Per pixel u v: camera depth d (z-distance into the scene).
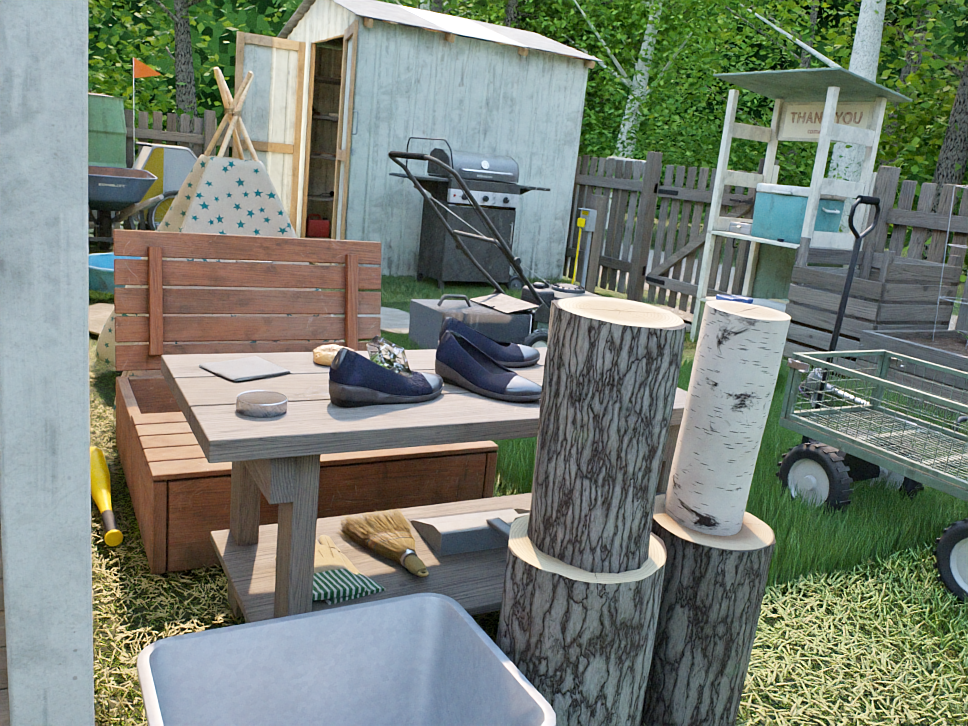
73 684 0.961
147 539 1.936
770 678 1.719
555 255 7.488
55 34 0.792
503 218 6.370
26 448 0.873
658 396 1.225
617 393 1.213
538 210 7.265
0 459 0.866
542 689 1.303
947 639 1.931
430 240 6.398
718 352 1.413
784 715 1.667
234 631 1.264
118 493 2.357
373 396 1.463
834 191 4.640
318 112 8.070
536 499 1.338
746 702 1.698
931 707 1.742
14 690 0.929
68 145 0.822
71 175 0.830
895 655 1.934
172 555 1.895
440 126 6.639
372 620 1.380
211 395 1.429
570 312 1.235
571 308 1.261
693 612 1.443
